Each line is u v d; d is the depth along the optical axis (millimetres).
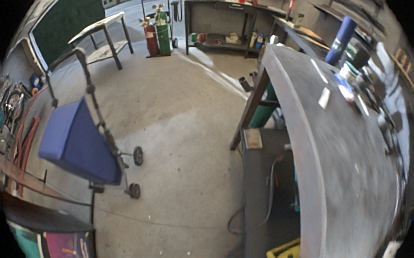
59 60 336
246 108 770
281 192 704
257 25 1855
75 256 367
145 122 1349
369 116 315
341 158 221
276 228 604
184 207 1002
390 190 151
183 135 1300
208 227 935
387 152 215
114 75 1736
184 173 1135
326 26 754
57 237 300
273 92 766
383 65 270
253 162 788
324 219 167
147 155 1187
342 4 377
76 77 1815
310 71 371
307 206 230
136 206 967
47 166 955
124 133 1278
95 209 885
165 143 1253
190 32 1998
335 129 259
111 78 1703
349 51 447
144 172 1113
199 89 1589
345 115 289
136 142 1240
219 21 1858
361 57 385
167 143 1254
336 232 144
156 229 895
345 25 296
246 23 1802
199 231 916
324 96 306
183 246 846
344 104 314
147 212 955
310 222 204
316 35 908
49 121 401
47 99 1568
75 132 432
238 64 1890
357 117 295
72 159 399
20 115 689
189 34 2086
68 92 1609
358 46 360
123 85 1616
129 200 983
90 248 592
